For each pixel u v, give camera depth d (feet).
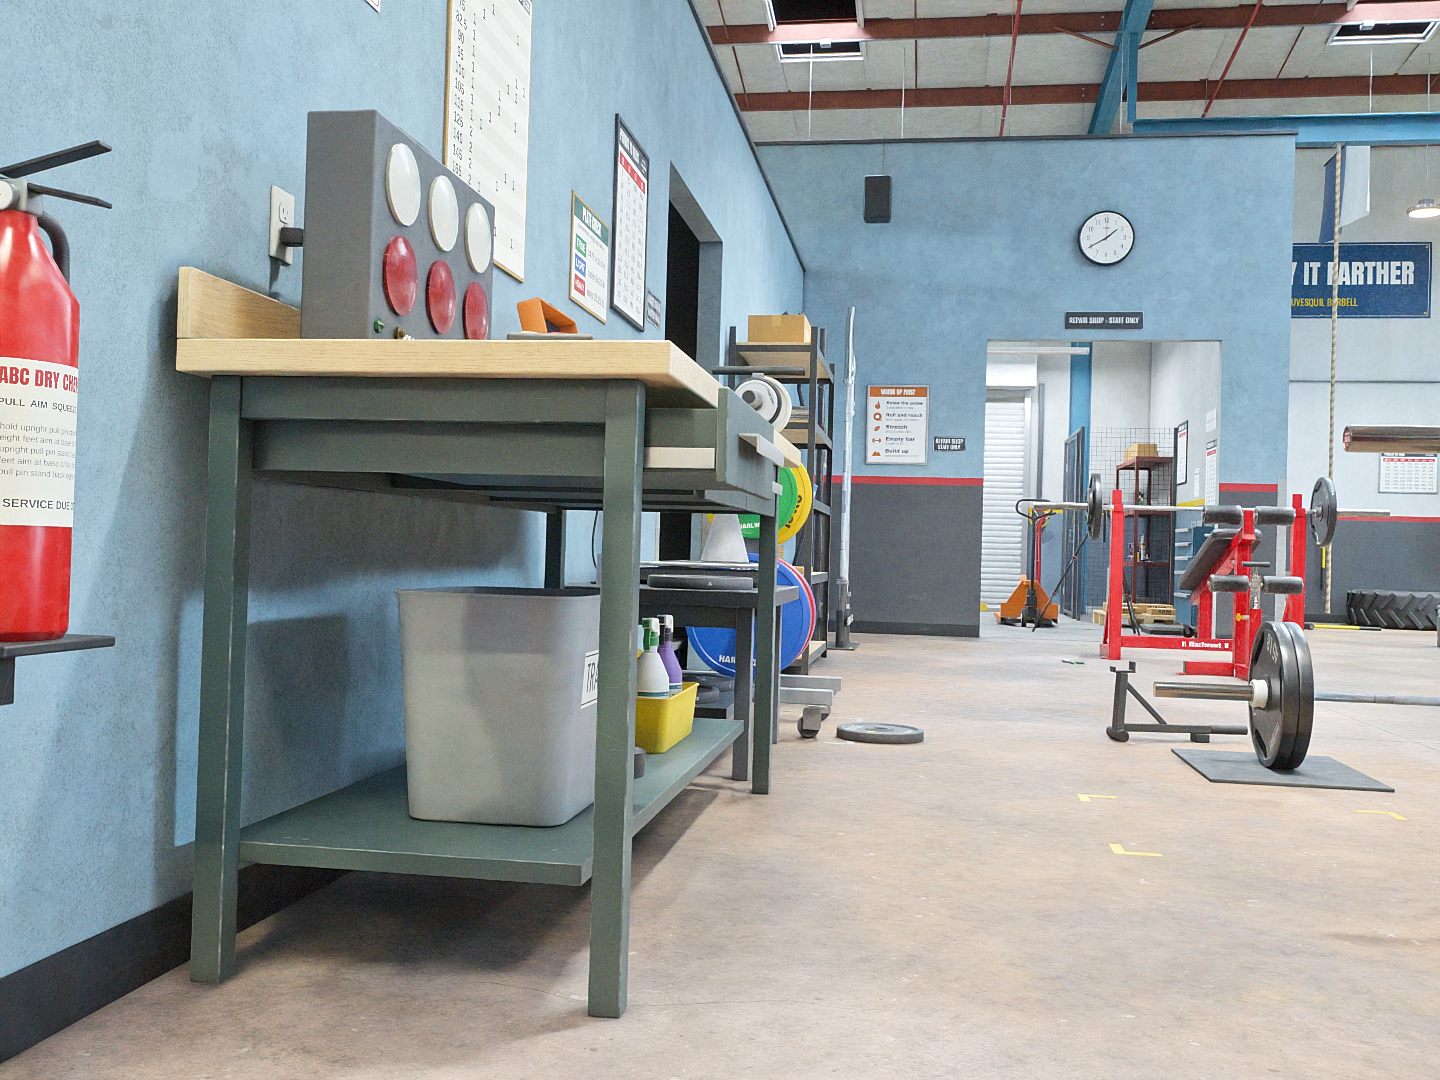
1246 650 24.523
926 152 34.968
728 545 13.361
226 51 6.496
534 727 6.639
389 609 8.650
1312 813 11.057
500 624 6.644
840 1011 5.913
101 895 5.685
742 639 11.830
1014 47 42.903
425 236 6.949
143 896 5.992
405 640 6.748
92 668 5.579
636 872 8.343
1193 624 35.337
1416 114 39.704
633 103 15.175
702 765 9.130
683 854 8.876
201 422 6.360
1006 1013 5.952
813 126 52.071
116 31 5.627
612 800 5.756
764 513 10.484
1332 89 46.497
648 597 11.840
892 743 14.387
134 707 5.883
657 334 16.845
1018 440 52.713
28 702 5.187
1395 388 50.598
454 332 7.407
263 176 6.883
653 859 8.707
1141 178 34.079
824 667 23.959
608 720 5.765
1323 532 27.329
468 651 6.678
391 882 7.925
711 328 21.864
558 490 7.786
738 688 11.828
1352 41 43.628
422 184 6.889
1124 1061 5.423
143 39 5.819
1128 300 34.075
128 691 5.836
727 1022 5.733
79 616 5.484
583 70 13.007
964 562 34.614
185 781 6.307
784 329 22.595
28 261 4.484
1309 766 13.447
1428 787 12.580
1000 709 18.056
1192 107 49.096
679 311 23.295
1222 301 33.706
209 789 6.058
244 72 6.669
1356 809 11.304
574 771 6.854
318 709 7.673
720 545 13.363
